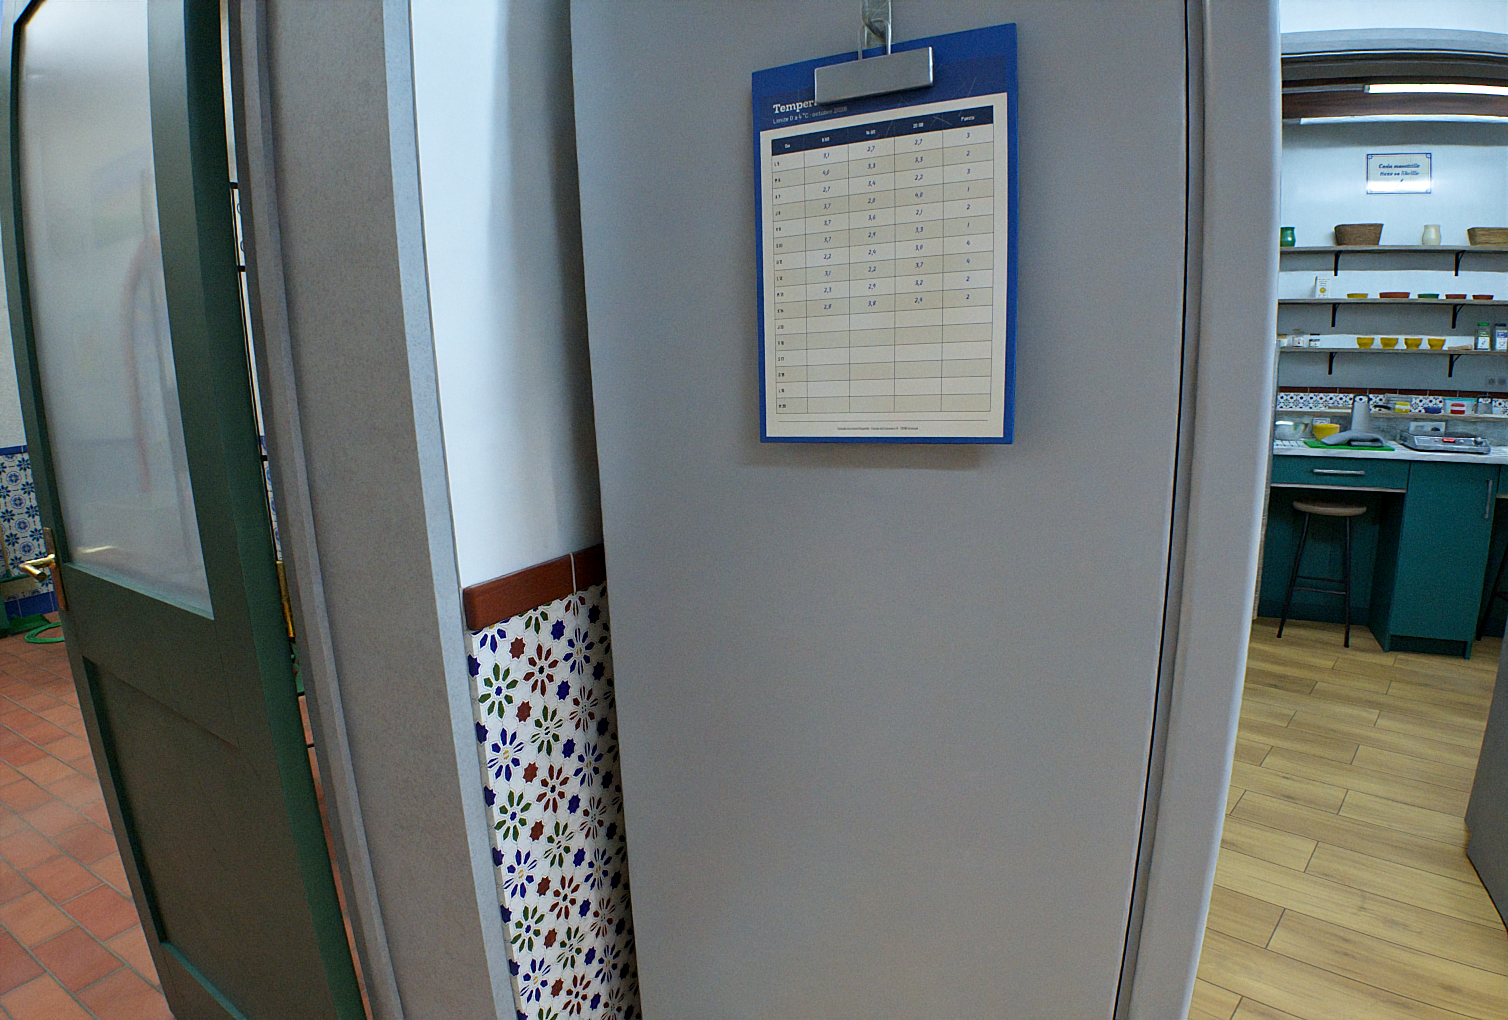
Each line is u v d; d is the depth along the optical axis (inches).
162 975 60.16
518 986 35.82
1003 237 24.42
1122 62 22.31
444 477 30.84
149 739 48.63
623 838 42.53
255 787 38.21
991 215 24.46
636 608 34.96
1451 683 117.08
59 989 63.32
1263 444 22.86
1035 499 26.26
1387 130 195.92
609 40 29.88
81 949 69.02
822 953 34.18
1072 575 26.20
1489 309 193.39
